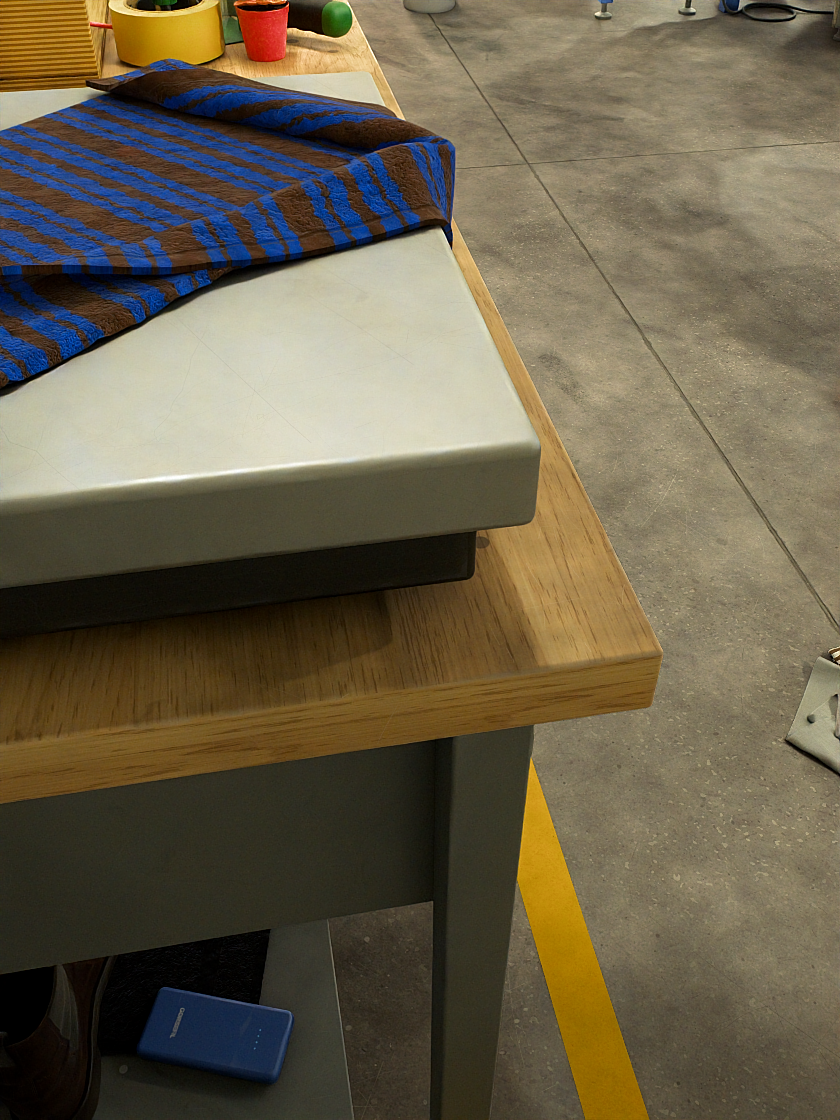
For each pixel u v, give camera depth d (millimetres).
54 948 687
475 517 436
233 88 652
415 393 444
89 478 400
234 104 647
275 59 1105
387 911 1373
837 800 1503
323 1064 1018
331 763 614
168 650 485
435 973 768
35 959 691
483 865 628
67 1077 913
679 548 1902
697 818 1480
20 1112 903
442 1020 761
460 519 435
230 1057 1002
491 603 508
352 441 418
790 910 1376
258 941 1107
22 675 473
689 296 2594
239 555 426
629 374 2331
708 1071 1225
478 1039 786
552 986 1299
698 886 1401
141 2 1106
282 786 619
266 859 665
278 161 617
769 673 1681
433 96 3638
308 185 552
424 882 717
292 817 641
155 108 681
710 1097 1204
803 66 3885
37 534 401
